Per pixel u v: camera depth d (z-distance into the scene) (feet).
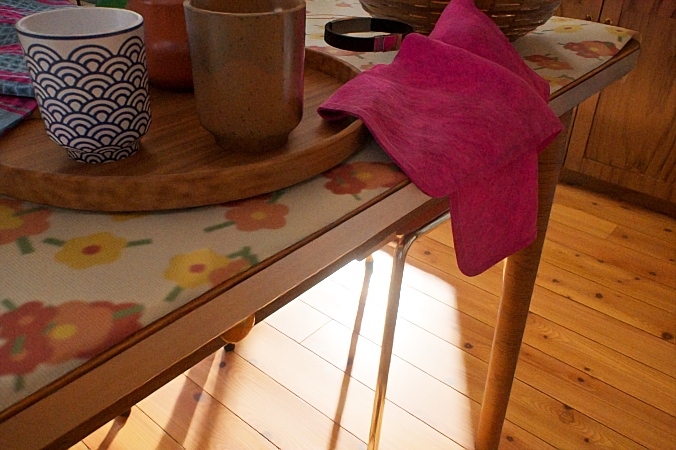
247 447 3.440
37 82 1.107
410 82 1.557
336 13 2.519
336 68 1.690
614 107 5.708
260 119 1.195
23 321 0.839
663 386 3.931
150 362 0.861
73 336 0.816
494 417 3.252
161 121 1.402
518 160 1.486
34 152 1.241
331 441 3.491
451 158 1.326
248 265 0.966
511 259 2.762
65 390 0.763
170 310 0.866
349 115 1.463
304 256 1.059
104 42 1.069
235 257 0.984
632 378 3.984
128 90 1.142
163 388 3.799
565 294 4.736
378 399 3.150
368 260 4.909
